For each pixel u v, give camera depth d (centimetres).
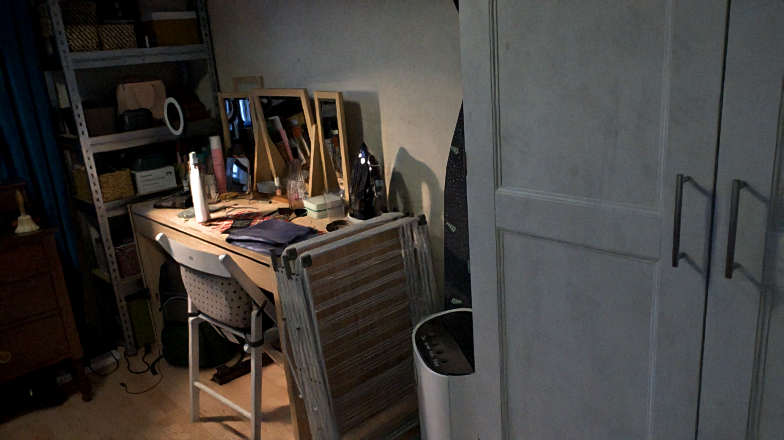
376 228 202.1
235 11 280.2
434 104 204.8
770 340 93.9
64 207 287.8
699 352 101.9
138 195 289.3
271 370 274.5
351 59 229.8
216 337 276.8
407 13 203.3
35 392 251.2
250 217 241.1
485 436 146.4
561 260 118.3
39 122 279.8
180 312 275.0
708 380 102.0
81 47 266.3
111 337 320.3
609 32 100.0
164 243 220.5
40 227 241.6
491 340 136.7
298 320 185.4
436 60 199.2
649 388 111.1
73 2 291.2
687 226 98.0
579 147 109.3
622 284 110.0
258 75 279.8
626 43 98.4
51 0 251.2
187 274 217.1
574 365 122.5
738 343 96.8
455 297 197.2
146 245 285.3
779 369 94.0
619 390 116.2
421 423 178.2
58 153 282.7
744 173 89.9
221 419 241.0
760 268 91.6
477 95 122.1
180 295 274.4
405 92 213.3
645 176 101.7
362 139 237.0
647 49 96.3
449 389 155.1
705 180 94.1
